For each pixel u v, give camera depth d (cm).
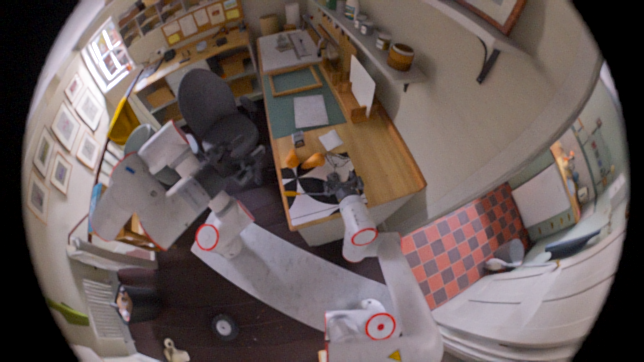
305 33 159.0
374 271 155.6
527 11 13.1
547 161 120.8
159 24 115.5
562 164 102.5
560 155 108.3
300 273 83.1
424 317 30.2
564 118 17.6
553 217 116.4
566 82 12.9
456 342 76.0
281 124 107.4
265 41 153.4
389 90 96.2
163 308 128.7
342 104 115.0
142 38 113.8
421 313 31.3
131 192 23.2
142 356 86.6
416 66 68.7
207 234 69.1
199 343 118.5
